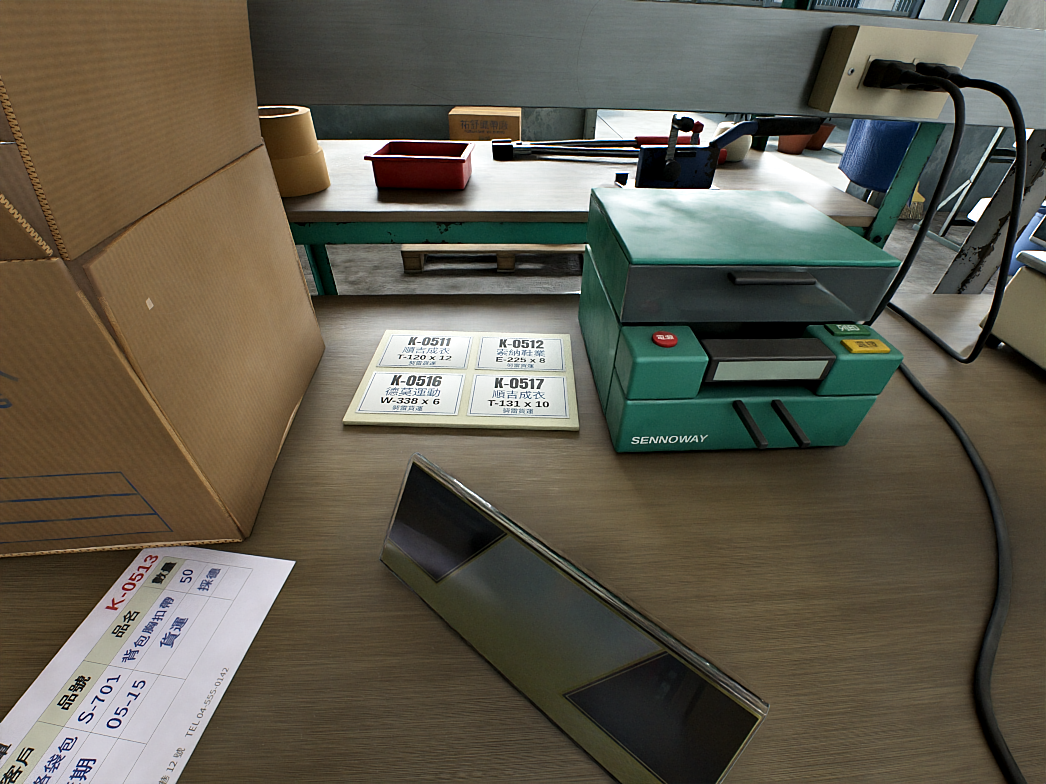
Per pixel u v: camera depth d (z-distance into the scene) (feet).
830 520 1.073
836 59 1.402
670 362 1.009
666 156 2.058
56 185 0.548
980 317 1.878
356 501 1.083
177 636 0.831
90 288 1.345
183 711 0.740
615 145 2.875
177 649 0.814
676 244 1.075
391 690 0.779
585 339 1.576
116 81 0.625
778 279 1.007
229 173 0.984
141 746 0.700
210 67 0.867
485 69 1.438
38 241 0.546
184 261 0.824
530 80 1.465
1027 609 0.909
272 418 1.156
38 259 0.565
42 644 0.810
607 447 1.241
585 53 1.426
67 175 0.563
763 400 1.104
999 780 0.691
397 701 0.766
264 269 1.145
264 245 1.149
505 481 1.142
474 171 2.420
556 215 1.959
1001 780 0.691
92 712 0.731
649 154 2.075
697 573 0.963
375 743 0.720
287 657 0.814
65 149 0.555
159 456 0.798
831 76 1.425
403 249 7.762
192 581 0.914
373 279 7.773
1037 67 1.503
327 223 1.924
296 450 1.203
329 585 0.921
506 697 0.776
